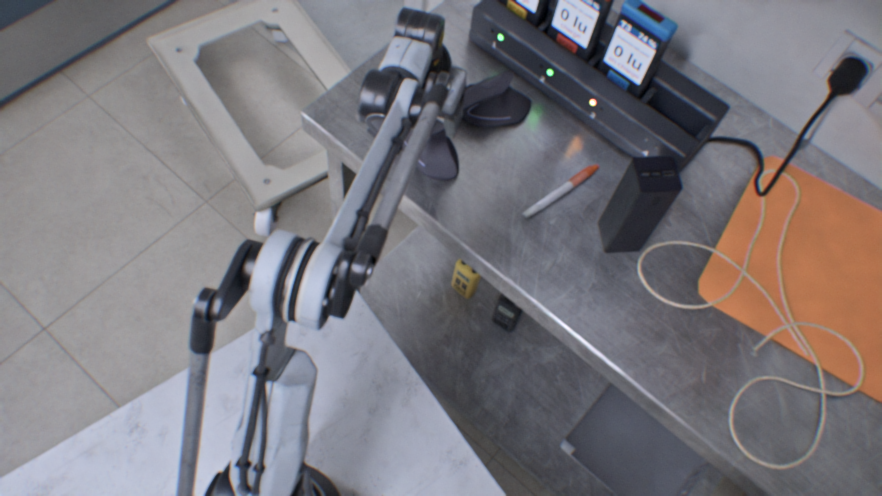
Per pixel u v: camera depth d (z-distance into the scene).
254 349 0.611
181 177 2.047
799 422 0.929
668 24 0.959
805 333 0.982
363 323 1.024
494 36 1.118
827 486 0.894
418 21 0.791
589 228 1.031
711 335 0.973
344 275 0.552
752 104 1.161
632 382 0.939
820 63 1.034
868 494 0.894
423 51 0.782
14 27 1.957
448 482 0.936
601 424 1.622
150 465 0.914
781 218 1.063
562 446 1.578
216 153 2.093
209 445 0.931
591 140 1.101
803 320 0.991
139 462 0.915
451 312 1.717
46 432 1.708
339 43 2.316
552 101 1.129
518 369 1.668
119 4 2.165
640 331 0.967
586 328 0.962
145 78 2.190
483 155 1.072
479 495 0.933
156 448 0.924
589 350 0.958
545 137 1.096
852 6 0.961
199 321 0.579
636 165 0.894
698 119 1.051
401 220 2.046
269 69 2.245
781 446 0.912
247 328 1.865
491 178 1.055
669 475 1.584
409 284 1.740
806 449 0.913
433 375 1.644
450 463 0.947
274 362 0.630
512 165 1.068
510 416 1.617
